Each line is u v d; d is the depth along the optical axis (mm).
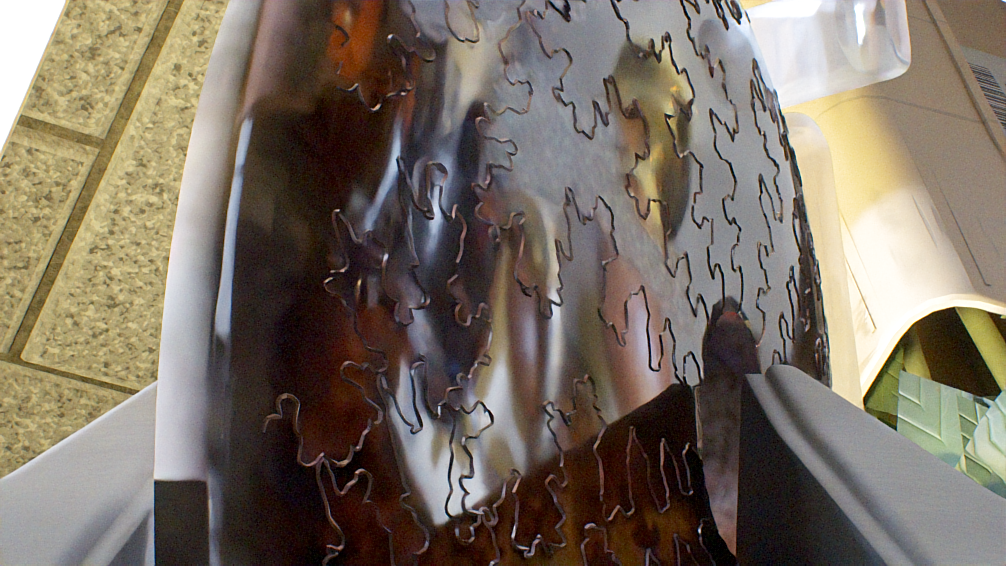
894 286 632
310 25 103
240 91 100
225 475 95
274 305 97
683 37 129
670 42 127
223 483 95
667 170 123
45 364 1016
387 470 99
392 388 100
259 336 97
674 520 115
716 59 134
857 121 674
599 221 114
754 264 134
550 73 114
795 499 106
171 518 94
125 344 1014
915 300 625
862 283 643
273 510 95
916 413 602
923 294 625
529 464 105
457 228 105
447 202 105
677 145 125
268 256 98
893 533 92
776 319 138
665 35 127
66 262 990
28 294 994
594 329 111
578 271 111
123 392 1035
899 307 627
